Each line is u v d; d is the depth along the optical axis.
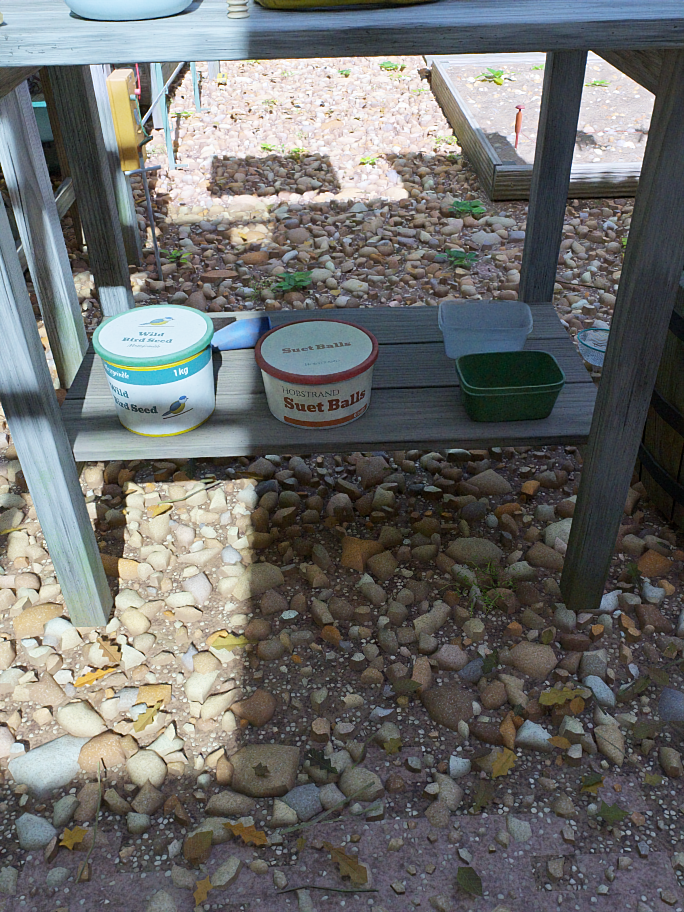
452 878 0.859
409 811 0.926
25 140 1.371
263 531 1.327
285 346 1.056
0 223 0.818
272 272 2.138
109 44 0.691
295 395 1.018
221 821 0.910
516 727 1.022
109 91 1.914
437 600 1.192
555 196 1.238
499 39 0.697
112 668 1.113
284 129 3.284
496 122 2.972
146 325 1.036
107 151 2.022
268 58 0.701
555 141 1.189
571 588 1.126
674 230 0.819
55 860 0.888
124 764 0.993
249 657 1.122
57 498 1.003
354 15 0.727
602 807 0.903
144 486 1.437
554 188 1.231
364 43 0.696
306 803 0.925
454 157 2.912
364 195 2.633
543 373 1.096
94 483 1.431
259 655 1.118
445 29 0.691
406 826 0.909
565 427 1.044
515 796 0.940
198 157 3.024
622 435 0.970
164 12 0.728
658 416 1.255
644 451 1.319
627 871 0.862
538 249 1.289
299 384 1.001
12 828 0.925
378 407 1.090
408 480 1.435
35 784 0.963
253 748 0.998
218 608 1.198
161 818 0.932
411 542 1.298
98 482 1.438
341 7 0.768
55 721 1.046
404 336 1.250
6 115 1.346
